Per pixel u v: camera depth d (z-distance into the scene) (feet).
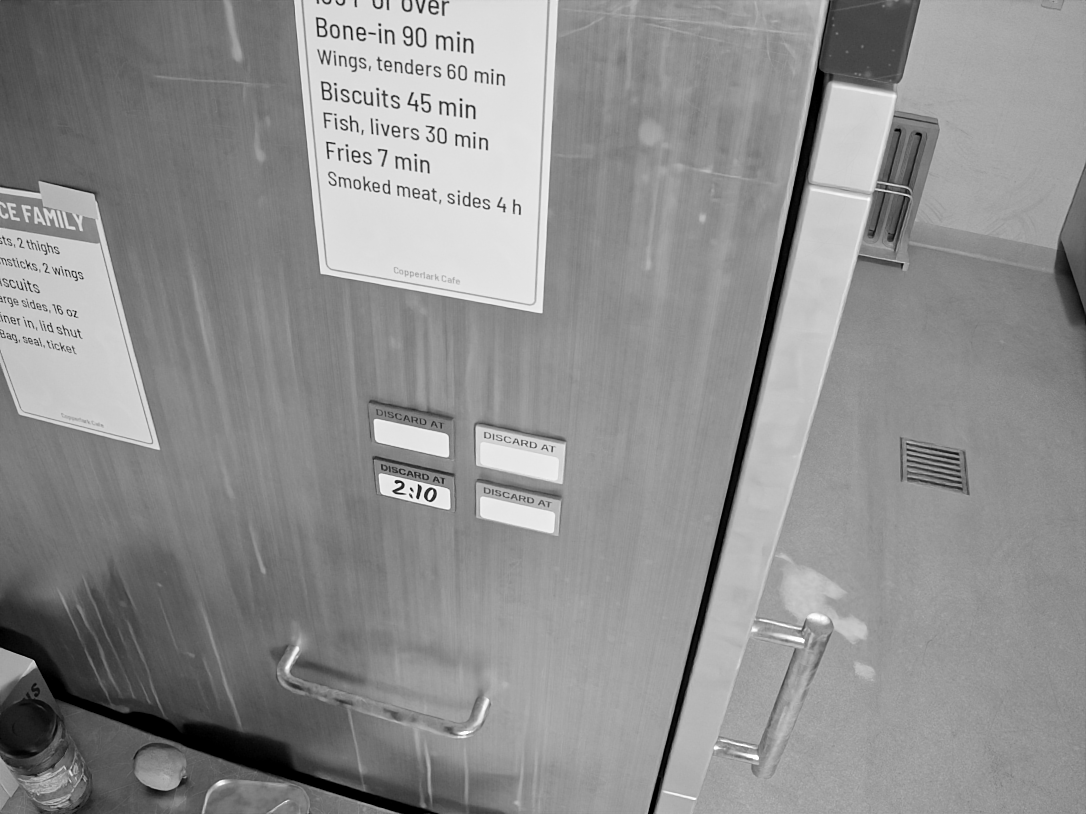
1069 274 11.783
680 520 2.108
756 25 1.433
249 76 1.722
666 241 1.705
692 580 2.214
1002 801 6.356
